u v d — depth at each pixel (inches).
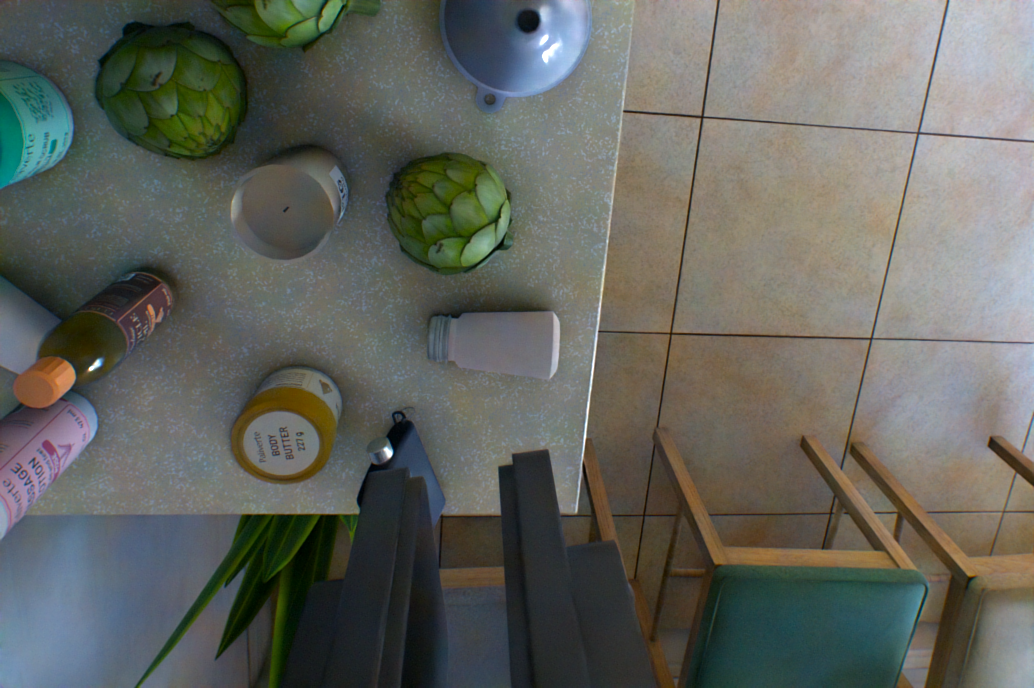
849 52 58.41
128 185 20.50
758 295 63.74
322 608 3.01
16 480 18.51
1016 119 61.79
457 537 67.37
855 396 67.98
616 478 67.49
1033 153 62.88
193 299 21.66
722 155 59.66
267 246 18.68
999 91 60.87
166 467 23.13
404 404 23.45
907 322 66.33
